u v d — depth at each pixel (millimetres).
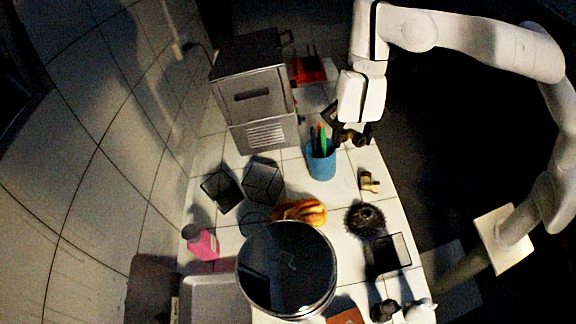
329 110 465
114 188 426
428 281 1108
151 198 557
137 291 405
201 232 545
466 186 1428
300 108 919
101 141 403
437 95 2105
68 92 310
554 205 316
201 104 1010
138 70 554
